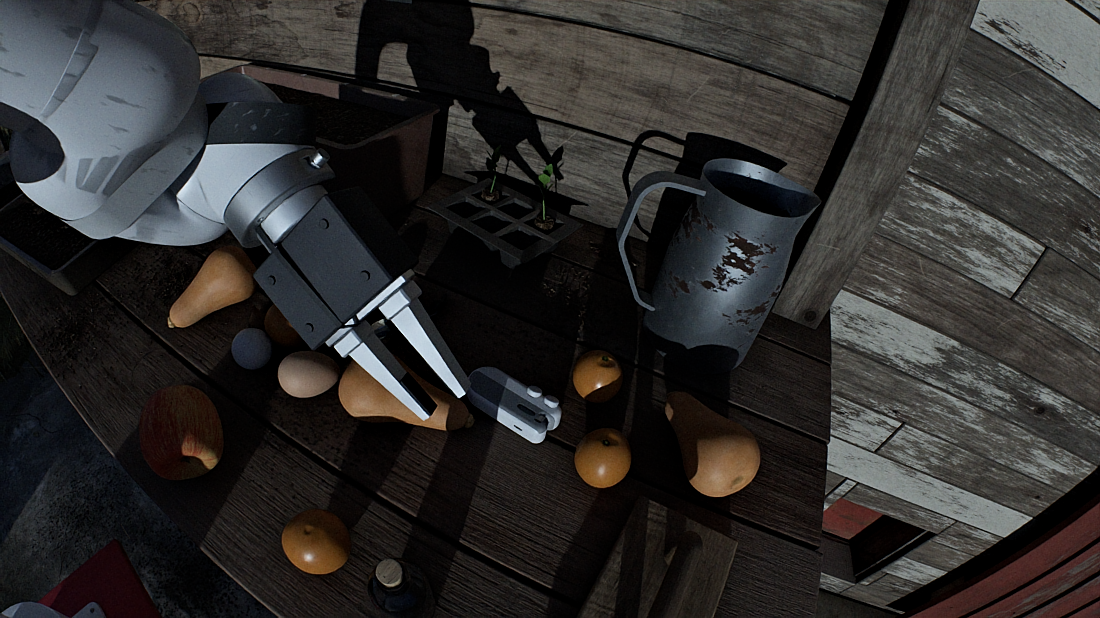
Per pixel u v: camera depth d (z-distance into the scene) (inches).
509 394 17.25
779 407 19.14
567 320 21.73
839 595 43.13
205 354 17.85
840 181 18.37
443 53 25.02
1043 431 22.05
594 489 15.80
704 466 14.67
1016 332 20.33
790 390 19.91
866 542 42.10
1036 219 16.81
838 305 25.50
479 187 26.49
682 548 11.98
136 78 6.45
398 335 19.99
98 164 6.91
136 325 18.39
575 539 14.42
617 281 24.22
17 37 4.04
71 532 36.62
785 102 19.08
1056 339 18.96
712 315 18.00
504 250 22.39
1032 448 23.10
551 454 16.66
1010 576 27.00
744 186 18.83
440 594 12.70
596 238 26.82
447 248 24.71
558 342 20.69
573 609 12.77
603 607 12.32
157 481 13.53
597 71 22.17
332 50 27.94
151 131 7.43
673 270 18.67
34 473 39.77
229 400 16.51
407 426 16.83
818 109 18.54
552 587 13.23
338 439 16.04
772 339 22.31
